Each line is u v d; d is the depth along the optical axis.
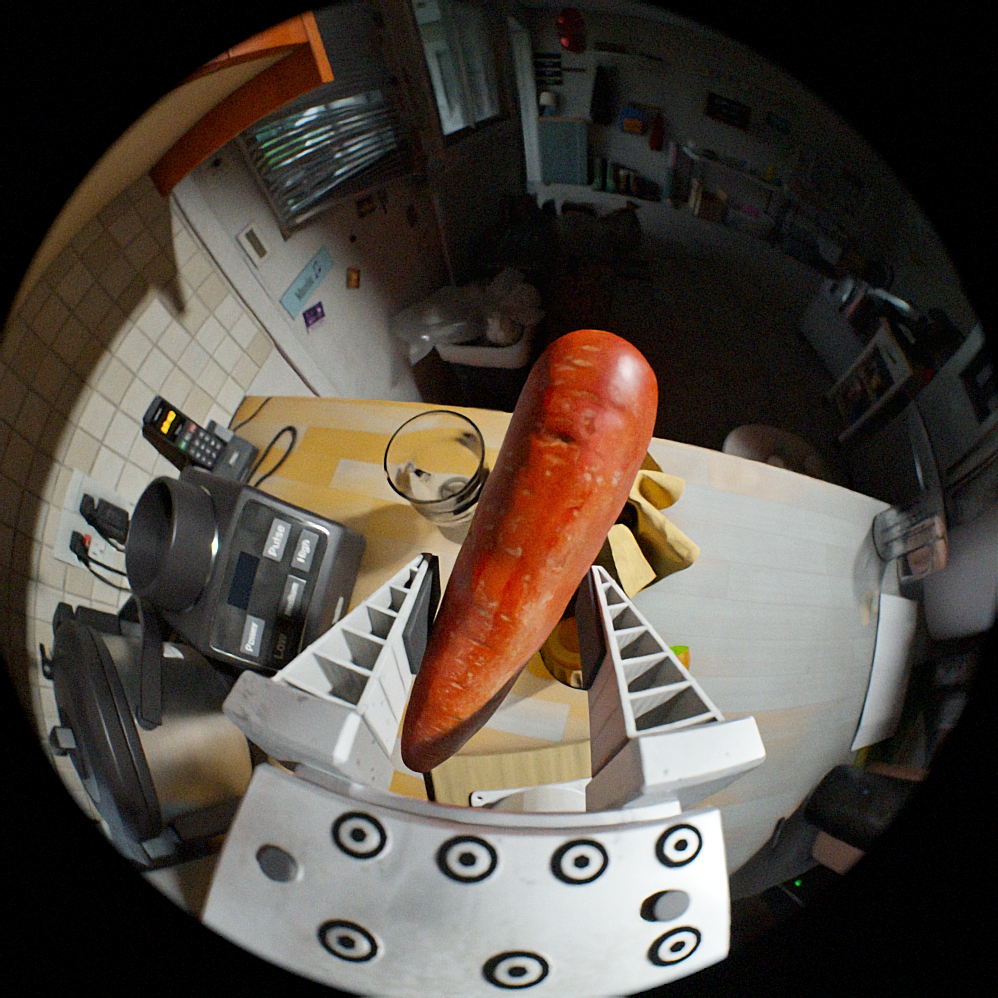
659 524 0.255
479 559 0.083
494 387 1.182
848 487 1.144
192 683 0.228
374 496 0.385
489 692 0.083
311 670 0.062
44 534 0.129
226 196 0.272
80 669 0.092
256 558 0.249
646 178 2.310
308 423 0.441
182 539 0.196
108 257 0.130
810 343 1.420
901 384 0.624
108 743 0.074
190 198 0.203
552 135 1.992
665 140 1.751
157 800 0.087
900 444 0.685
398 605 0.088
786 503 0.321
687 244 1.973
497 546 0.080
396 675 0.070
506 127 1.262
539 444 0.078
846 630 0.245
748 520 0.323
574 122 1.777
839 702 0.210
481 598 0.080
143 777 0.088
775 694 0.244
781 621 0.274
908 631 0.198
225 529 0.238
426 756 0.087
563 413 0.076
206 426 0.391
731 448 0.658
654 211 2.238
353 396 0.852
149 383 0.289
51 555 0.139
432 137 0.724
